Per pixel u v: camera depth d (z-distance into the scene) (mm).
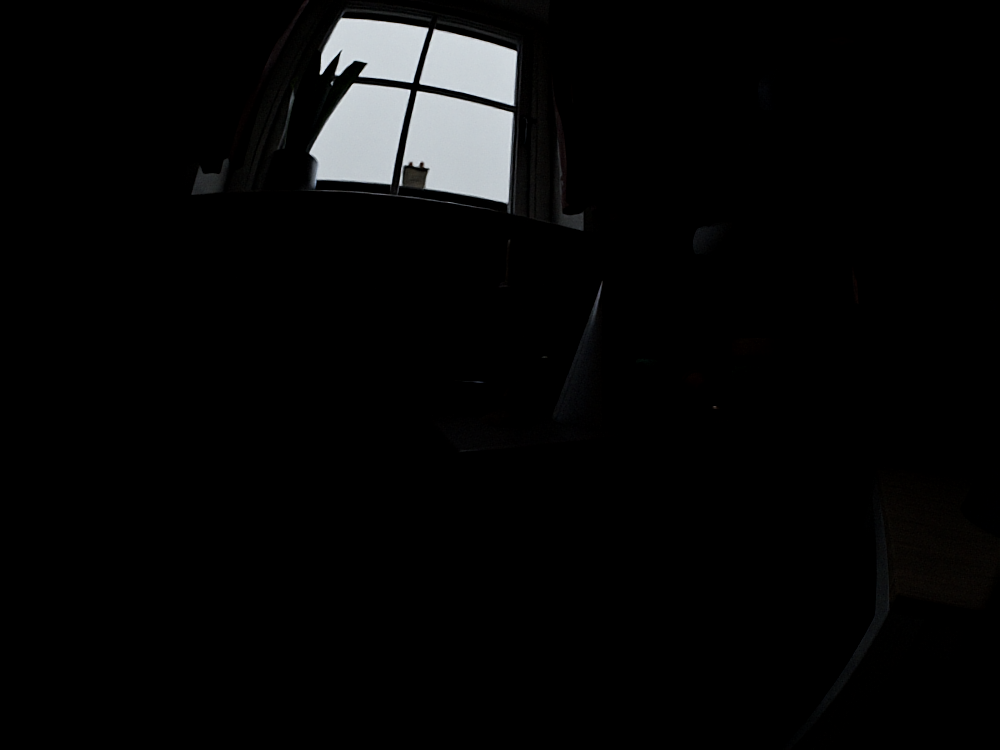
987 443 123
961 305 436
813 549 951
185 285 364
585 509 303
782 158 363
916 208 517
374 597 542
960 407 460
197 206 336
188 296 369
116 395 307
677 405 524
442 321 570
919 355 614
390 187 656
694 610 595
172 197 322
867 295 782
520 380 516
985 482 114
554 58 559
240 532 429
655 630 587
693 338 860
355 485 523
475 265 586
